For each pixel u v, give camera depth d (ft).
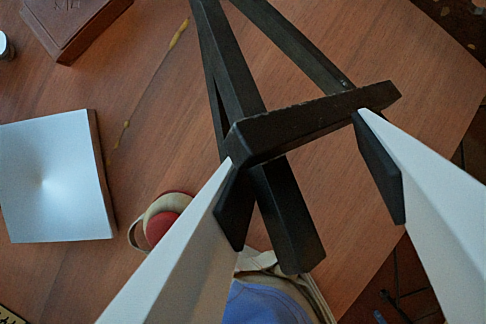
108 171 0.826
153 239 0.679
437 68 0.821
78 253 0.859
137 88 0.797
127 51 0.782
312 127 0.182
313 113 0.191
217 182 0.175
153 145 0.821
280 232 0.168
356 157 0.849
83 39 0.723
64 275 0.868
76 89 0.790
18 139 0.742
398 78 0.821
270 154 0.168
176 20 0.776
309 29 0.793
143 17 0.770
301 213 0.174
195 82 0.802
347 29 0.797
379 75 0.818
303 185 0.854
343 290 0.910
